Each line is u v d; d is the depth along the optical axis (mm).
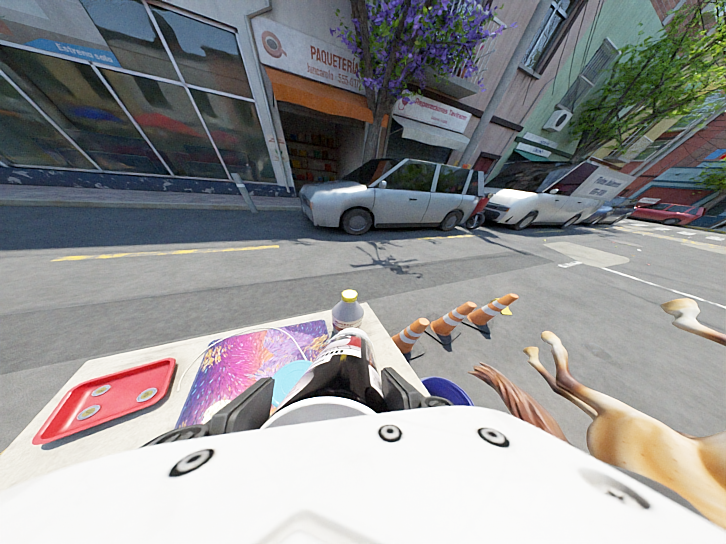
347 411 74
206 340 392
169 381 302
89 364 326
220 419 54
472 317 1354
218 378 325
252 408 67
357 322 366
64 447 236
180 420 269
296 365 202
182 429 50
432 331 1230
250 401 65
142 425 262
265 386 79
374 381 100
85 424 255
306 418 74
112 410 272
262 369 347
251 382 325
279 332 427
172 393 300
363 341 182
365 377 97
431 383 821
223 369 340
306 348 397
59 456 229
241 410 59
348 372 96
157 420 269
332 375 91
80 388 283
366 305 551
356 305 343
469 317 1383
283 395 175
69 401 267
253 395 69
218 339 394
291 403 72
